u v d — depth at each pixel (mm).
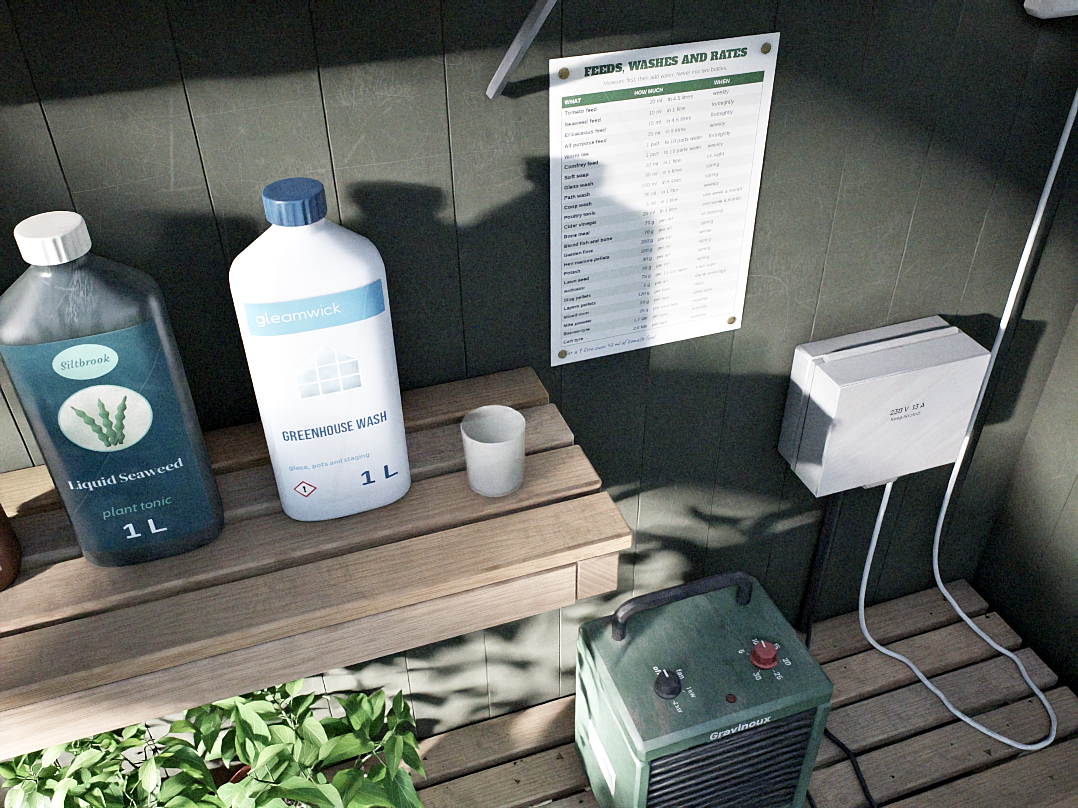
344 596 693
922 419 1040
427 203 803
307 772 833
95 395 627
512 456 751
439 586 706
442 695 1186
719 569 1223
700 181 876
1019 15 888
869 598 1378
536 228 850
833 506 1130
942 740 1203
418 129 764
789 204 927
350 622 698
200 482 703
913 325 1062
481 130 781
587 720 1083
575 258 880
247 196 750
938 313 1083
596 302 916
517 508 778
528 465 808
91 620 679
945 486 1280
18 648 660
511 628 1155
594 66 780
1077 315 1153
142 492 682
